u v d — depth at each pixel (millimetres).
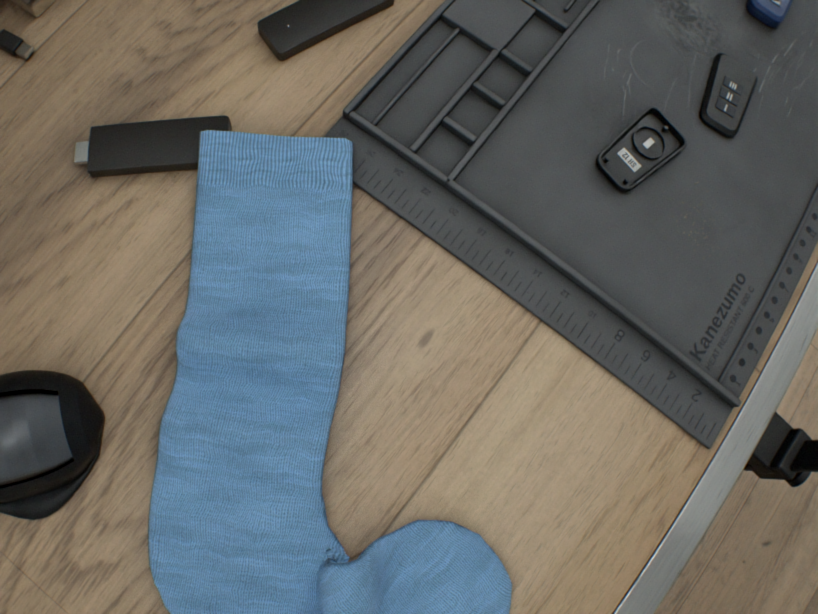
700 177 453
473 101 450
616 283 432
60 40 442
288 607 376
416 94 448
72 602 373
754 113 468
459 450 408
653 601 398
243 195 418
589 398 420
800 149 466
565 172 445
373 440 406
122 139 418
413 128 443
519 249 432
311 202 422
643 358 424
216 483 385
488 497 404
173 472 385
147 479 391
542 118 451
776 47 483
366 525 396
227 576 376
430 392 414
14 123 428
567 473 410
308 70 449
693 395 422
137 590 378
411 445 407
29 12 442
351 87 449
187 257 419
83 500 386
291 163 424
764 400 428
